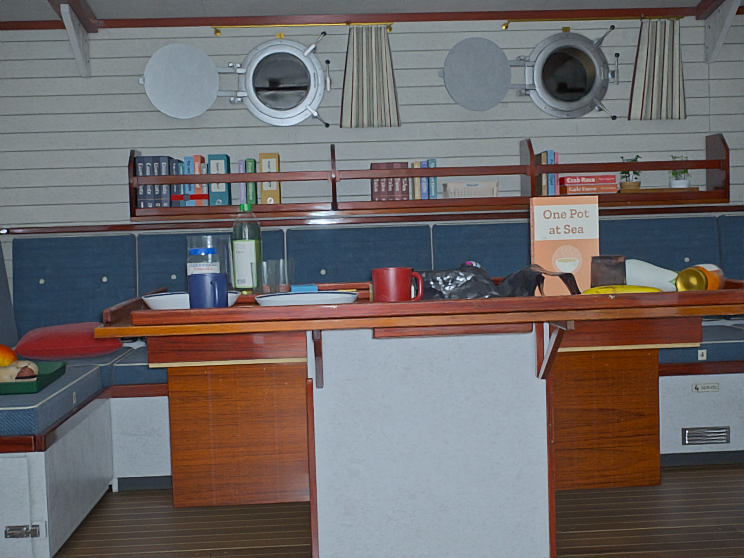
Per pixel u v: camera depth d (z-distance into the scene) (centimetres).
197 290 193.6
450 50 389.5
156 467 340.9
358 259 397.5
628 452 277.5
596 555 262.8
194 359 234.8
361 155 403.6
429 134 404.6
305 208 383.6
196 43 397.7
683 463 353.5
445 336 237.7
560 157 407.9
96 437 317.7
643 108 397.2
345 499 238.5
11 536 257.7
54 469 268.1
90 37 395.4
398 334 189.9
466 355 238.2
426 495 239.5
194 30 397.4
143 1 379.0
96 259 392.5
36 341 346.4
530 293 208.2
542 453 240.4
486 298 189.8
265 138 401.2
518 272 212.1
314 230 397.7
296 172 383.5
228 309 187.0
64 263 391.8
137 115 398.1
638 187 399.2
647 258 403.2
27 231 390.8
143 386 338.6
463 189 391.7
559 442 276.3
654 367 276.6
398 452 238.6
